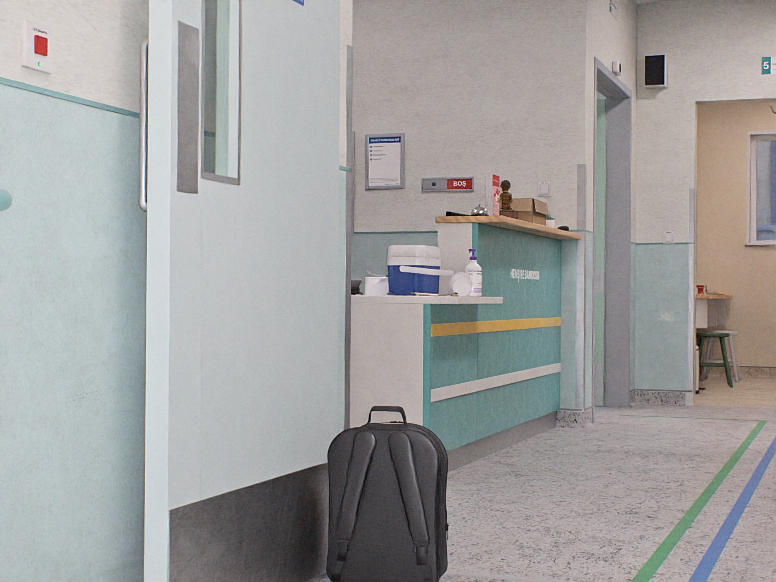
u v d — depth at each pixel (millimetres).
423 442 3241
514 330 6376
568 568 3522
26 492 2415
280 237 3128
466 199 7579
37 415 2446
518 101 7477
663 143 8974
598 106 8781
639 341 9020
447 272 5627
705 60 8881
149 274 2640
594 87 7574
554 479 5249
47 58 2452
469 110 7577
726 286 12274
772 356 12127
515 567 3530
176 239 2650
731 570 3512
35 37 2411
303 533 3265
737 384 11211
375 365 5194
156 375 2633
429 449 3237
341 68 3876
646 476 5358
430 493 3236
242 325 2937
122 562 2733
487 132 7539
